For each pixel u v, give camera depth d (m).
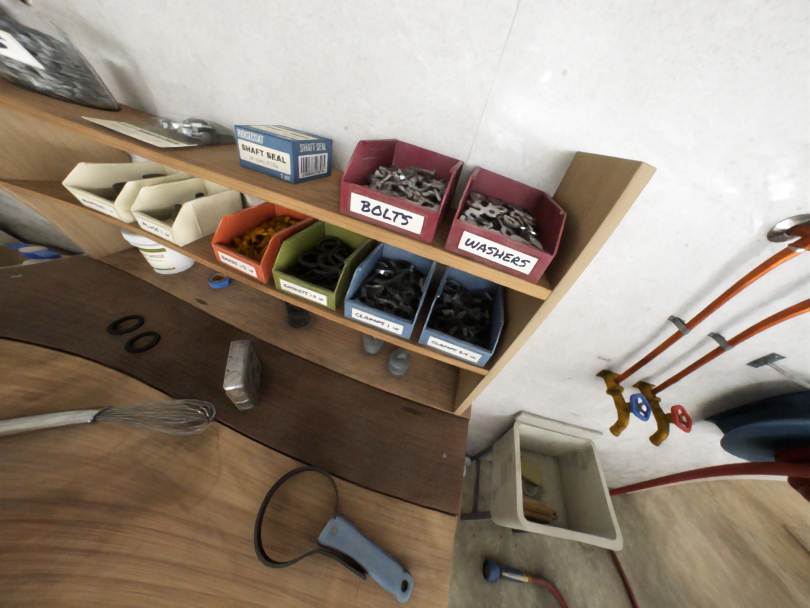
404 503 0.331
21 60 0.295
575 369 0.584
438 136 0.351
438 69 0.300
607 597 0.771
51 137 0.403
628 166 0.188
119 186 0.375
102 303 0.416
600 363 0.553
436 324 0.396
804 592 1.010
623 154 0.307
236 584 0.223
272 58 0.324
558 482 0.795
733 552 1.015
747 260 0.338
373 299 0.396
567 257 0.252
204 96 0.377
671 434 0.690
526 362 0.605
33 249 0.520
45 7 0.353
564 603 0.718
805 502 1.368
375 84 0.325
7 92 0.280
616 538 0.525
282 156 0.277
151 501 0.250
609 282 0.426
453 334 0.391
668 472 0.876
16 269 0.429
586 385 0.614
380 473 0.358
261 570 0.233
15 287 0.402
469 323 0.417
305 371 0.464
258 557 0.226
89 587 0.214
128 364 0.351
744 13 0.209
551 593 0.740
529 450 0.868
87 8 0.337
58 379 0.314
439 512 0.333
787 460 0.455
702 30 0.218
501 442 0.807
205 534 0.242
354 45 0.299
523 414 0.740
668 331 0.457
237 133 0.273
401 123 0.350
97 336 0.369
